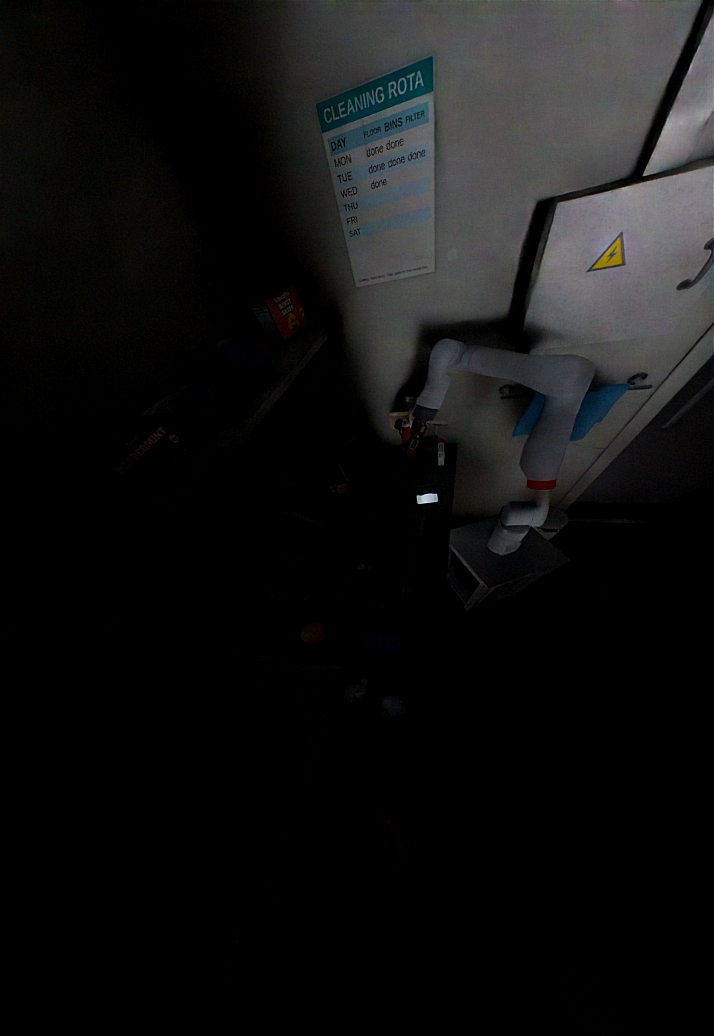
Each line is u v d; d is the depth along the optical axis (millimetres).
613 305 620
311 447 1165
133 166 481
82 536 458
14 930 361
